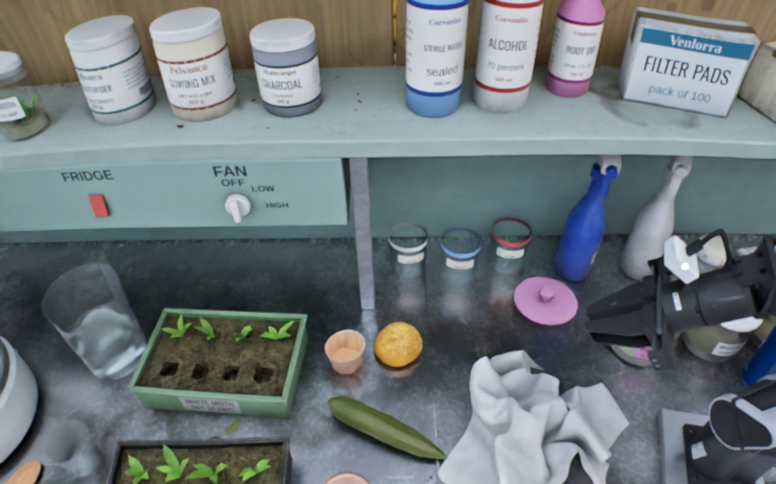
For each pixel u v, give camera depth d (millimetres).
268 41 594
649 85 661
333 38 783
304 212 699
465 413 722
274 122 655
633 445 681
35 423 706
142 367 719
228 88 656
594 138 620
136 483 587
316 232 977
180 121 662
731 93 632
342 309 860
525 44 599
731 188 903
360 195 691
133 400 740
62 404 731
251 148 628
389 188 905
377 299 875
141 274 926
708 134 628
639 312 574
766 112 662
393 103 686
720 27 612
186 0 736
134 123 663
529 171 881
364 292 829
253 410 709
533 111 666
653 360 526
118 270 934
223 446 640
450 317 845
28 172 645
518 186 903
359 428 682
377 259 945
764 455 566
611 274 910
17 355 716
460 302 868
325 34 778
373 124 648
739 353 781
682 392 736
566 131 630
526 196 919
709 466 608
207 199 683
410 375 767
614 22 761
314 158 640
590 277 906
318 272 923
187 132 641
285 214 701
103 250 973
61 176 652
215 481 589
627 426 702
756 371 704
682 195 916
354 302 871
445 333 822
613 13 751
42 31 756
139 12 744
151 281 913
